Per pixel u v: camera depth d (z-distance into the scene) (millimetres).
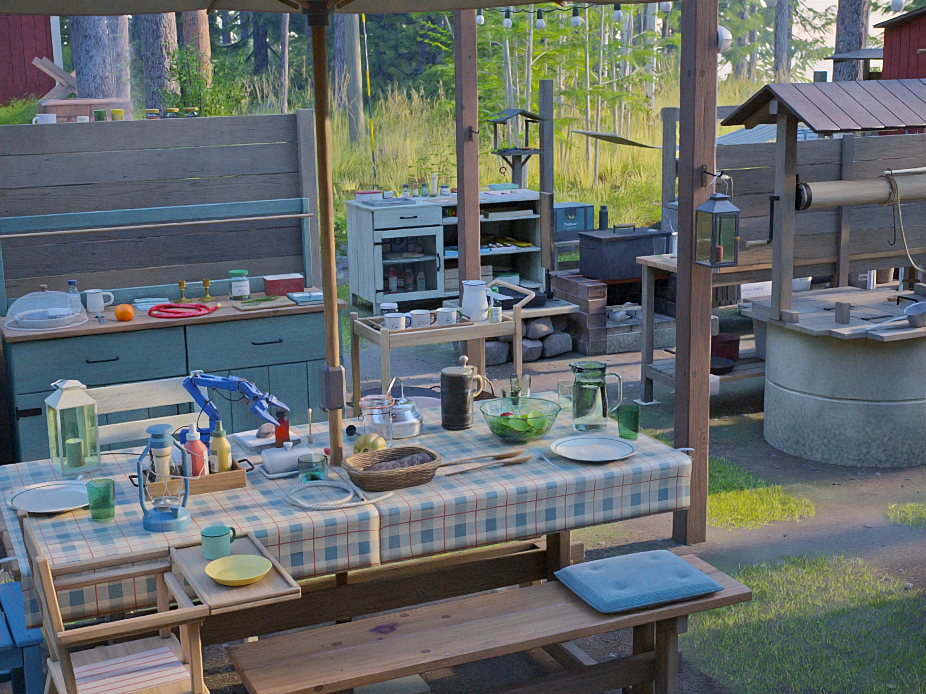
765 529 5344
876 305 6448
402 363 8274
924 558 5014
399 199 9901
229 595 2915
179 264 5917
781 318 6145
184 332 5457
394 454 3787
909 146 7073
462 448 3992
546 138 11926
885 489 5791
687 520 5168
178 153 5819
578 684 3624
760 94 5959
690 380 5043
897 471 6026
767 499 5671
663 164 8974
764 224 6786
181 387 4379
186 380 3881
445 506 3547
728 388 7524
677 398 5126
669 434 6663
